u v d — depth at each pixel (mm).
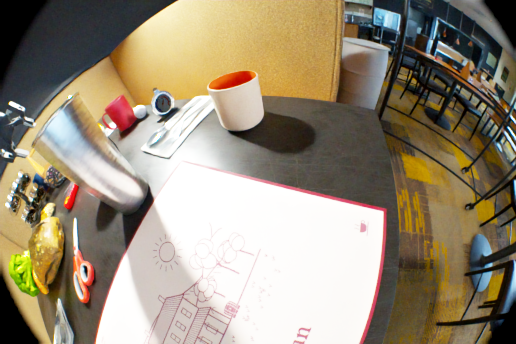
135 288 120
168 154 244
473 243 423
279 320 100
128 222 177
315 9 393
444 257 511
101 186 127
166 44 660
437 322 276
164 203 188
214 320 103
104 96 872
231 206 174
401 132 1195
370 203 152
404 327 373
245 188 186
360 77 1055
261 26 518
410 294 481
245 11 467
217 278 129
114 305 101
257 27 526
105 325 78
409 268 573
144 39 629
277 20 478
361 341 72
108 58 749
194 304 113
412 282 518
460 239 514
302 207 162
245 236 152
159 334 89
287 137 230
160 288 122
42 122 355
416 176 901
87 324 67
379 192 157
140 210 188
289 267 129
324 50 533
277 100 302
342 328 86
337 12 372
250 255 140
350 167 184
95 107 821
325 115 254
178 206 183
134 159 265
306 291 113
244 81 245
